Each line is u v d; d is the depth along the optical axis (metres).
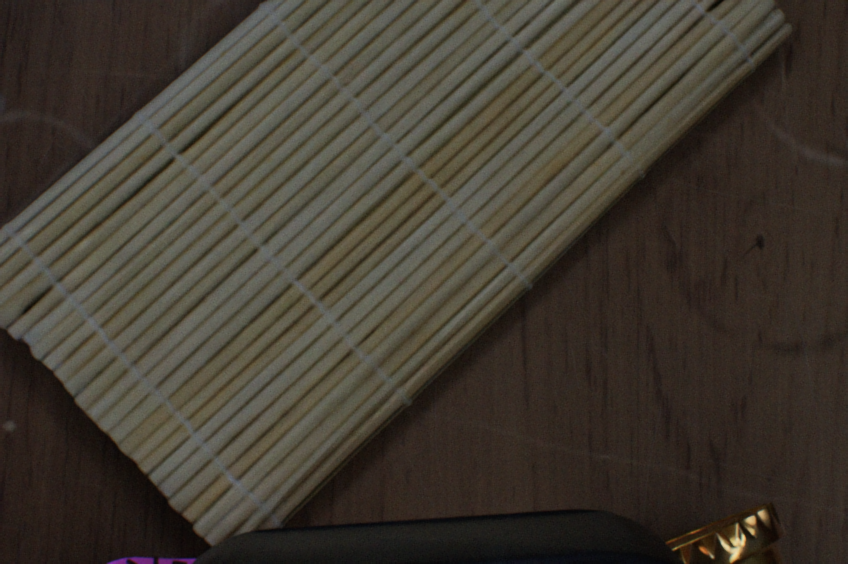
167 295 0.488
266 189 0.500
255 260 0.496
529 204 0.509
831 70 0.547
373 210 0.507
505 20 0.527
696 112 0.527
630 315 0.517
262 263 0.496
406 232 0.504
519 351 0.510
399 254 0.502
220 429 0.480
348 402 0.487
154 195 0.496
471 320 0.502
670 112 0.524
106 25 0.517
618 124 0.519
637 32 0.530
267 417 0.483
